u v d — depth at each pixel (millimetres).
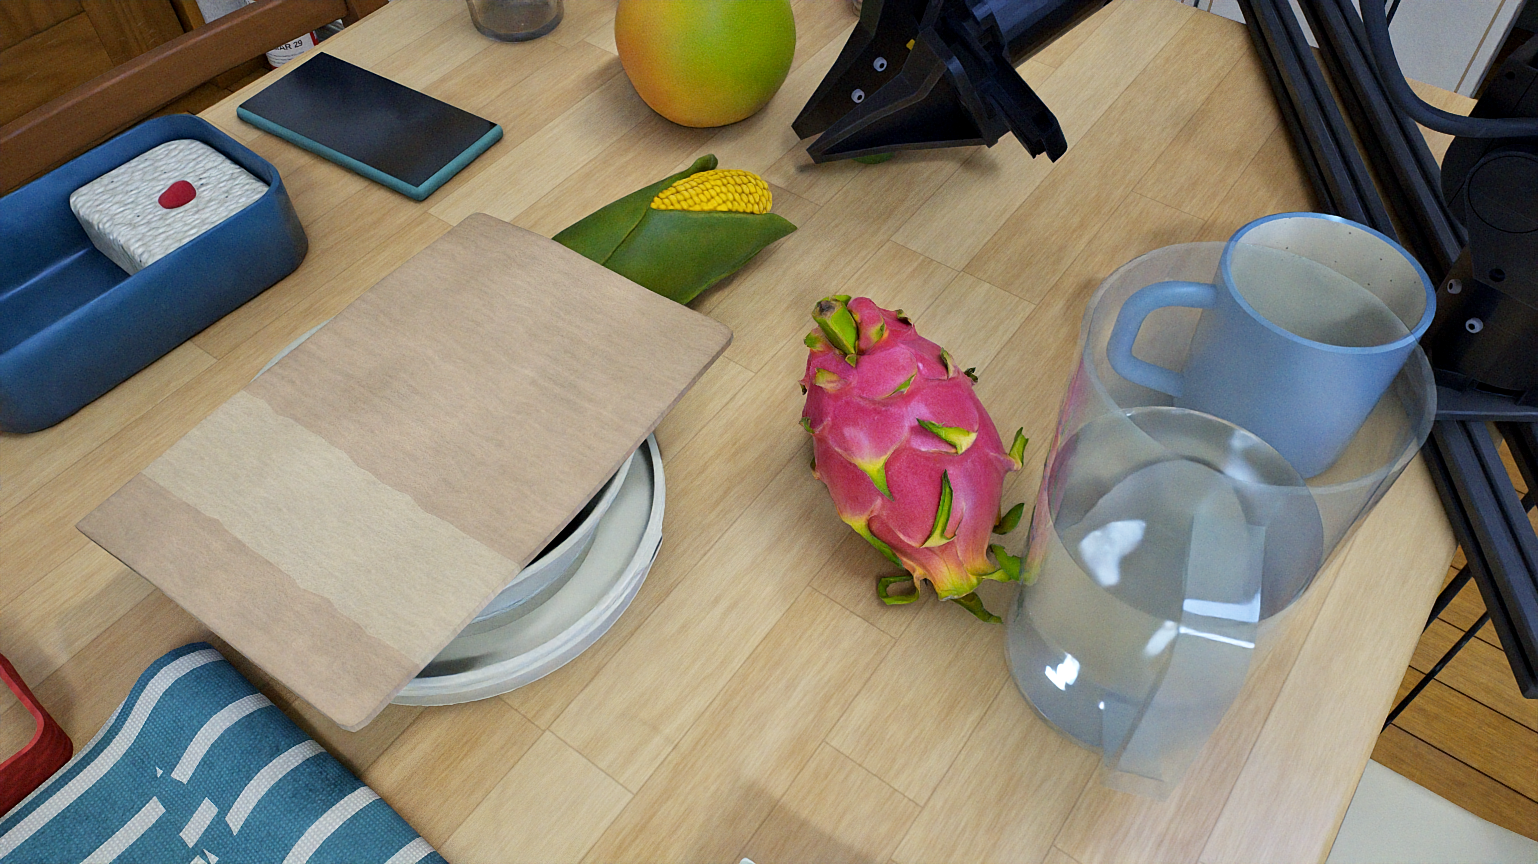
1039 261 592
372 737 431
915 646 452
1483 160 424
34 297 580
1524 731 1160
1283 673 443
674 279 535
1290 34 689
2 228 563
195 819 404
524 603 452
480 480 427
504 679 430
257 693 432
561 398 451
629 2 616
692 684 443
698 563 478
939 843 403
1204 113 671
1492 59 1642
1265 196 623
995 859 399
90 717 437
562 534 479
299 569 398
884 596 459
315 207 627
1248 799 411
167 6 1785
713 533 487
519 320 474
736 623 460
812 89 691
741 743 427
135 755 419
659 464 485
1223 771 418
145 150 601
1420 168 610
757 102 638
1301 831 404
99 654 454
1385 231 573
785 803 413
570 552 444
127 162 594
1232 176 634
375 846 391
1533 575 447
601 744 428
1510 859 639
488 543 406
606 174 642
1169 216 614
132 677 448
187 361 555
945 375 431
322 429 437
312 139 650
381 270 594
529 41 728
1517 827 1098
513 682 436
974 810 410
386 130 654
